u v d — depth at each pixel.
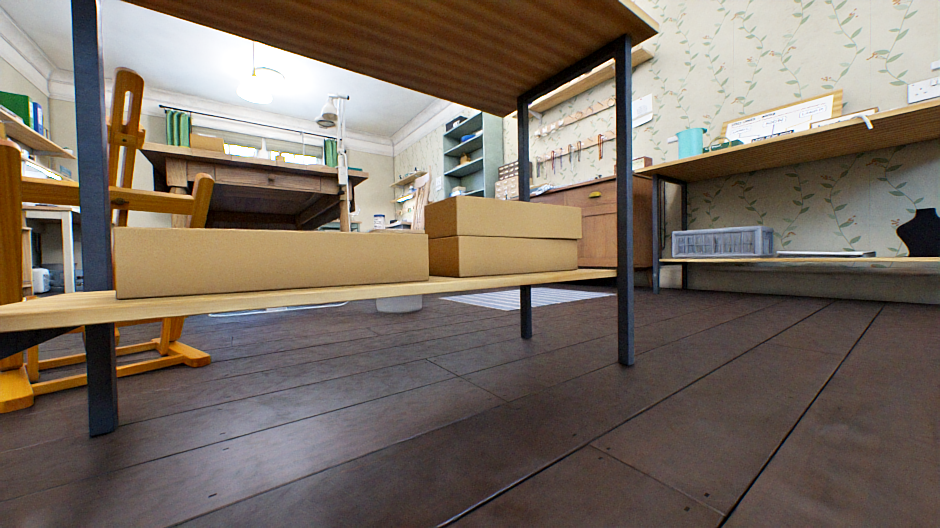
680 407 0.516
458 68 0.813
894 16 1.497
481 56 0.766
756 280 1.910
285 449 0.422
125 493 0.347
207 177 0.720
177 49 3.478
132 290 0.325
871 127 1.162
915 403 0.514
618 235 0.720
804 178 1.749
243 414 0.521
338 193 1.761
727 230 1.733
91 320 0.271
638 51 2.277
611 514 0.307
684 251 2.044
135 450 0.427
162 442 0.445
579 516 0.305
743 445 0.411
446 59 0.775
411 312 1.470
